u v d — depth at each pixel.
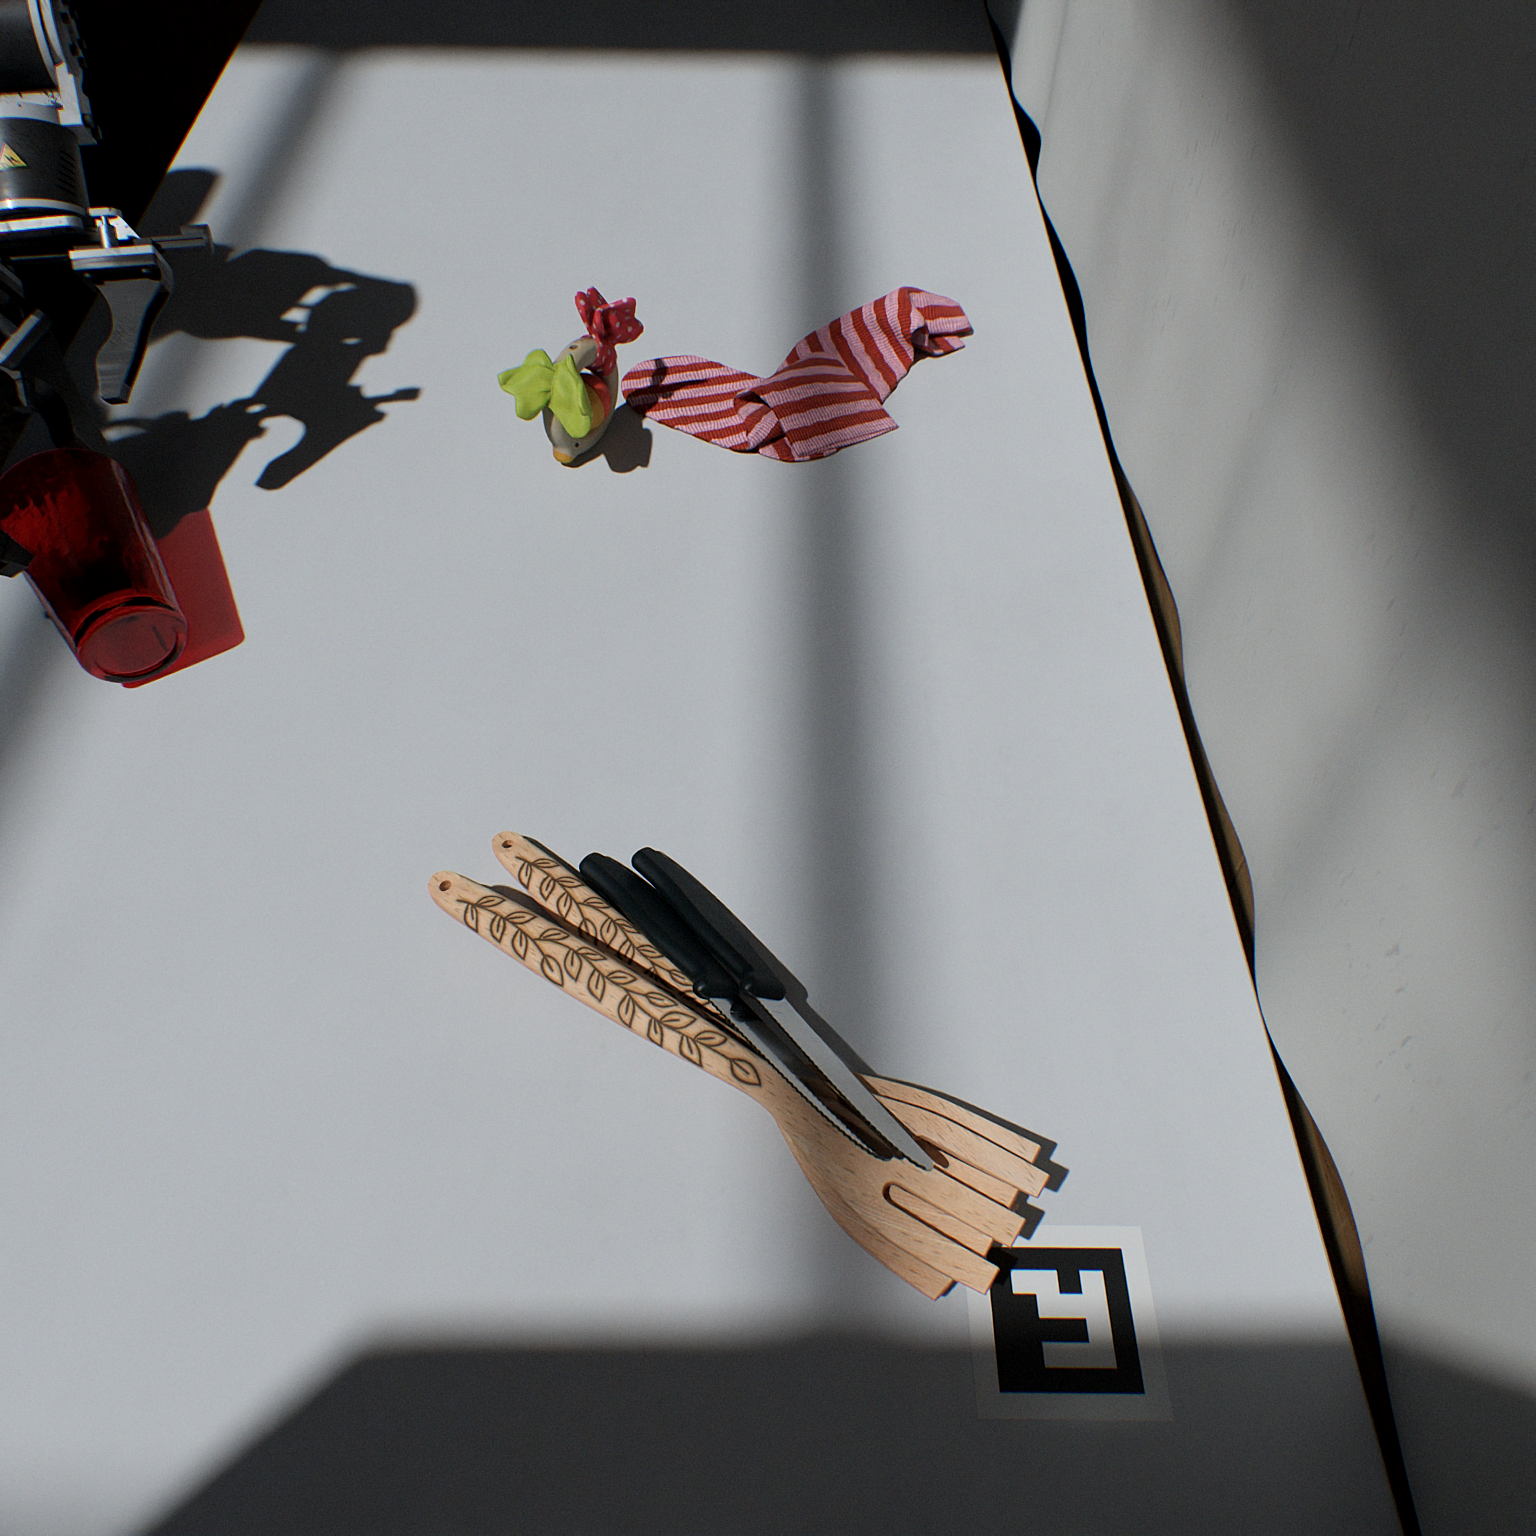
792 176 1.101
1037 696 0.735
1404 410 0.501
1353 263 0.534
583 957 0.585
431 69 1.221
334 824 0.676
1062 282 2.486
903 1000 0.615
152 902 0.645
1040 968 0.626
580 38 1.265
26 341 0.725
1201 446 0.731
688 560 0.803
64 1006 0.609
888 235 1.043
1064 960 0.629
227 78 1.206
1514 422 0.430
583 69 1.223
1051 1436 0.498
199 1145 0.568
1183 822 0.681
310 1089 0.584
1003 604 0.781
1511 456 0.429
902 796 0.690
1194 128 0.717
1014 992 0.618
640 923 0.616
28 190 0.699
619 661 0.749
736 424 0.881
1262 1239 0.546
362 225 1.046
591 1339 0.519
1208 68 0.695
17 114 0.696
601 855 0.654
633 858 0.648
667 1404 0.504
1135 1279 0.535
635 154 1.122
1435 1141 0.485
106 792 0.687
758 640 0.761
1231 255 0.680
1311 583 0.582
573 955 0.585
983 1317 0.525
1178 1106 0.583
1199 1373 0.513
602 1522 0.479
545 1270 0.536
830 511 0.833
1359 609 0.542
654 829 0.675
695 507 0.834
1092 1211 0.553
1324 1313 0.527
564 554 0.805
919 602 0.782
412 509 0.831
